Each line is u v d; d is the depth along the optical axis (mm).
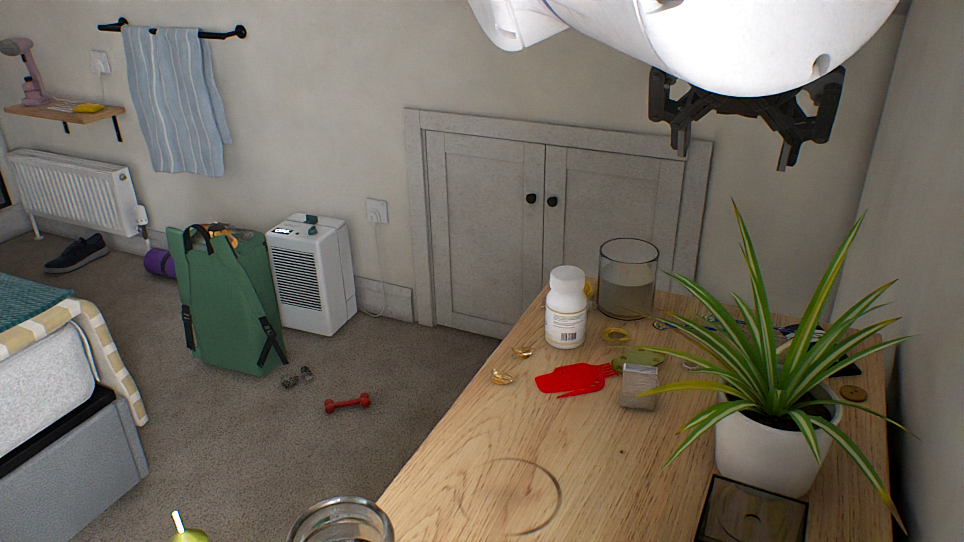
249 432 2199
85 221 3203
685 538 635
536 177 2254
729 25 211
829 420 658
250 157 2761
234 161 2809
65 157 3179
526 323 960
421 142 2369
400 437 2162
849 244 660
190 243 2254
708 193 2029
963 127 788
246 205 2889
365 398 2283
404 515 666
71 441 1736
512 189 2321
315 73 2449
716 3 207
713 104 540
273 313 2420
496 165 2308
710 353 663
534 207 2305
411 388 2377
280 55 2481
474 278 2552
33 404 1632
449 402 2307
